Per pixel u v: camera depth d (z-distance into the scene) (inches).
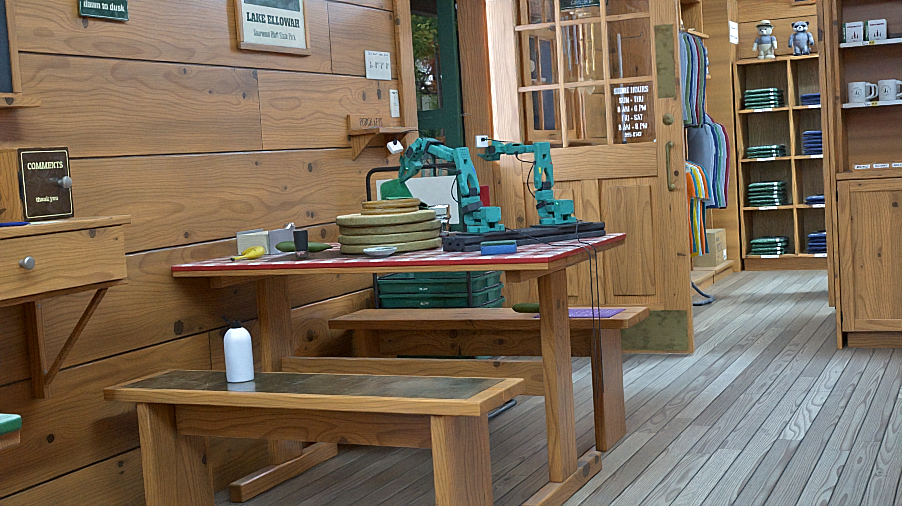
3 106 111.48
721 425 162.70
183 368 140.18
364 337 165.58
